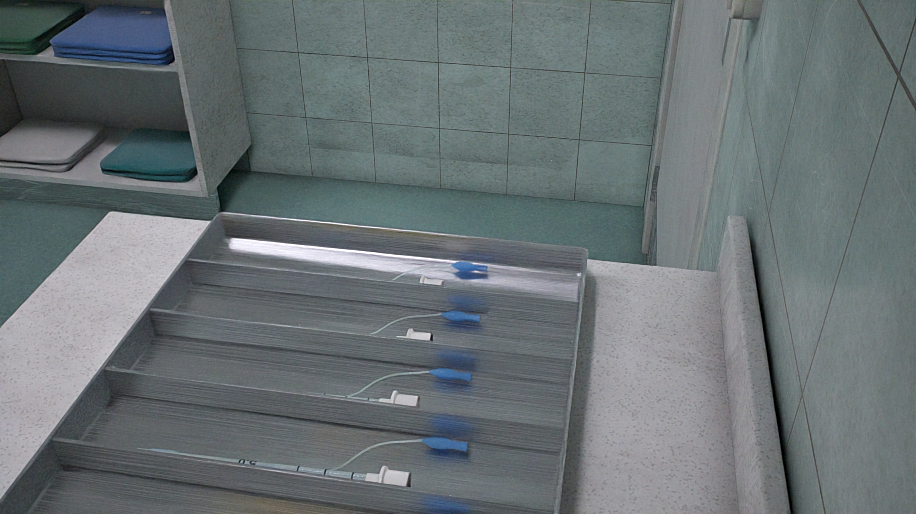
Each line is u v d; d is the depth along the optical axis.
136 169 2.459
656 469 0.606
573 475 0.602
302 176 2.727
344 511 0.574
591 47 2.335
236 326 0.697
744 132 0.844
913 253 0.365
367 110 2.560
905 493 0.347
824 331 0.489
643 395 0.664
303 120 2.616
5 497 0.550
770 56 0.746
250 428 0.633
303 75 2.532
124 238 0.837
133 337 0.685
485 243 0.785
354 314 0.739
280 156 2.703
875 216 0.420
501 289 0.766
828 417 0.464
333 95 2.551
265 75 2.553
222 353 0.699
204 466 0.579
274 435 0.628
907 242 0.373
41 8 2.427
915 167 0.373
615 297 0.762
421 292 0.735
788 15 0.686
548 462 0.607
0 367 0.691
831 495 0.445
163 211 2.540
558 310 0.720
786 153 0.640
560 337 0.714
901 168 0.390
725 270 0.738
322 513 0.572
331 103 2.567
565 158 2.535
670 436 0.631
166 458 0.581
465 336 0.715
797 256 0.572
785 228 0.617
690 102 1.564
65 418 0.605
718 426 0.639
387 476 0.575
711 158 1.048
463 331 0.721
